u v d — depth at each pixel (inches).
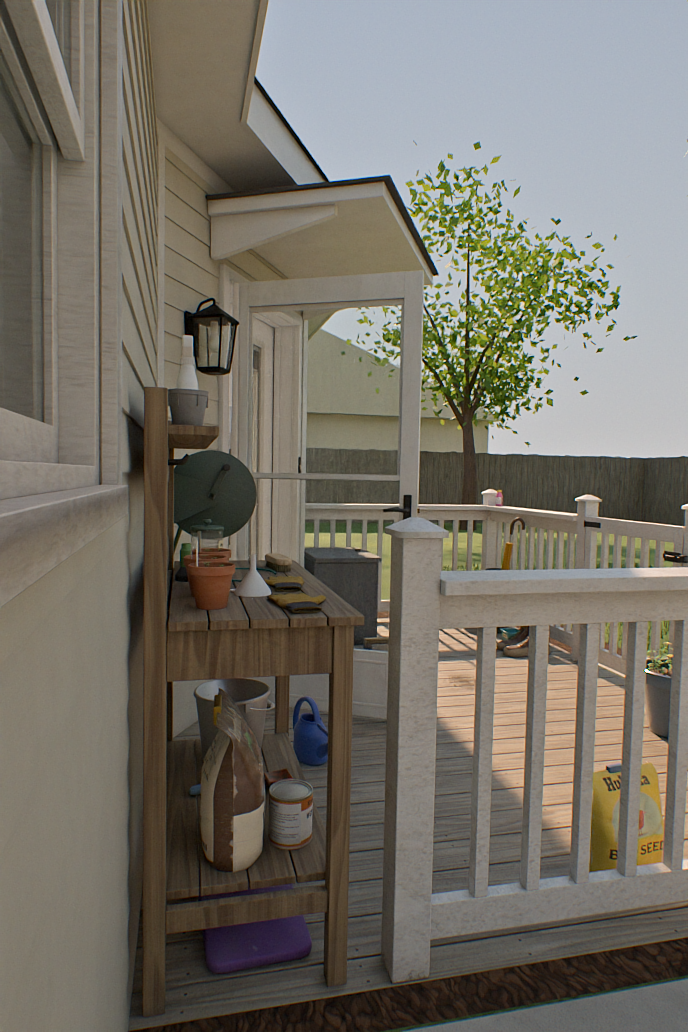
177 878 58.11
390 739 59.72
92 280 35.30
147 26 73.67
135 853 61.49
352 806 90.45
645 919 68.28
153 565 52.67
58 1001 24.20
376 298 117.44
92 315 35.41
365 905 69.62
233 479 96.50
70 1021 26.01
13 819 16.85
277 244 132.10
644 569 66.26
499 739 114.95
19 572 12.82
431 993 57.98
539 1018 55.50
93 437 35.79
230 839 59.06
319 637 56.52
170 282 107.15
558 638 173.56
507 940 64.77
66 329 35.15
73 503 19.02
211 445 121.99
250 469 126.55
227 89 94.07
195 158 113.41
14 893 17.54
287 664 56.01
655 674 115.54
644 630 64.01
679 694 65.48
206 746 80.04
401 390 117.64
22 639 17.64
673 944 64.72
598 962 62.10
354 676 122.17
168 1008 55.75
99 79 36.16
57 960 23.19
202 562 60.24
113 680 41.11
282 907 57.21
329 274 151.18
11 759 16.97
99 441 37.28
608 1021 55.33
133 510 57.04
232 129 104.99
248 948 61.40
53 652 22.76
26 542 13.37
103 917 37.31
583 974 60.56
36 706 19.92
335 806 57.44
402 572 56.81
